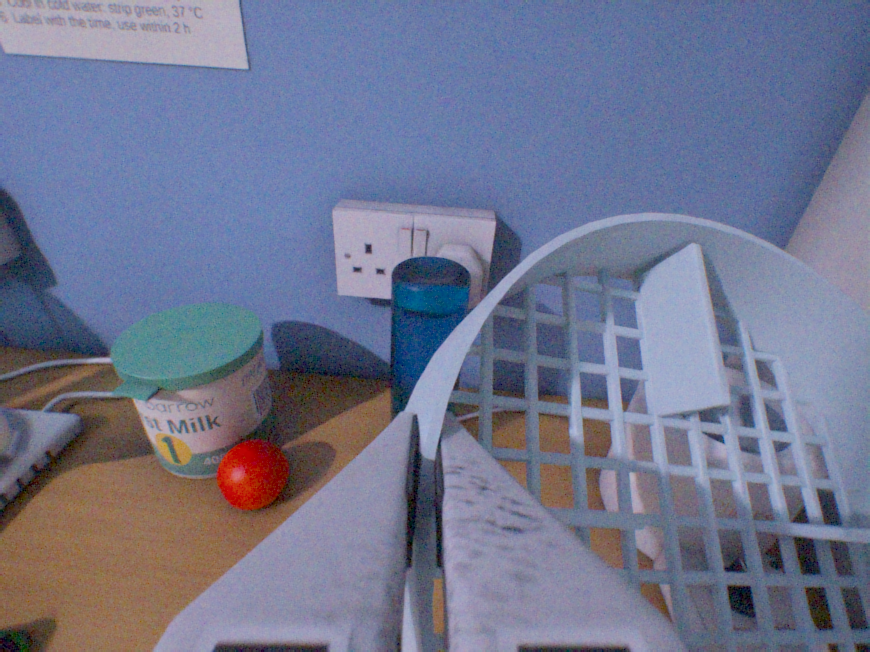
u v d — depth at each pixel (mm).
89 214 439
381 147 385
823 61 329
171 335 365
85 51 360
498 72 348
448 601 62
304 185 408
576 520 115
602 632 53
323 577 62
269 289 471
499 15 329
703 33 325
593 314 459
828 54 327
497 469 93
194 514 359
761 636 150
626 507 152
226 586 60
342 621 55
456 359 113
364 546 68
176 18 343
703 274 159
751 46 328
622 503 153
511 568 64
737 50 330
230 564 326
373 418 464
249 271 461
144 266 467
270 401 419
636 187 388
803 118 350
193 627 54
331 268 452
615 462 158
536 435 152
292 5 334
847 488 182
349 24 338
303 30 343
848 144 350
